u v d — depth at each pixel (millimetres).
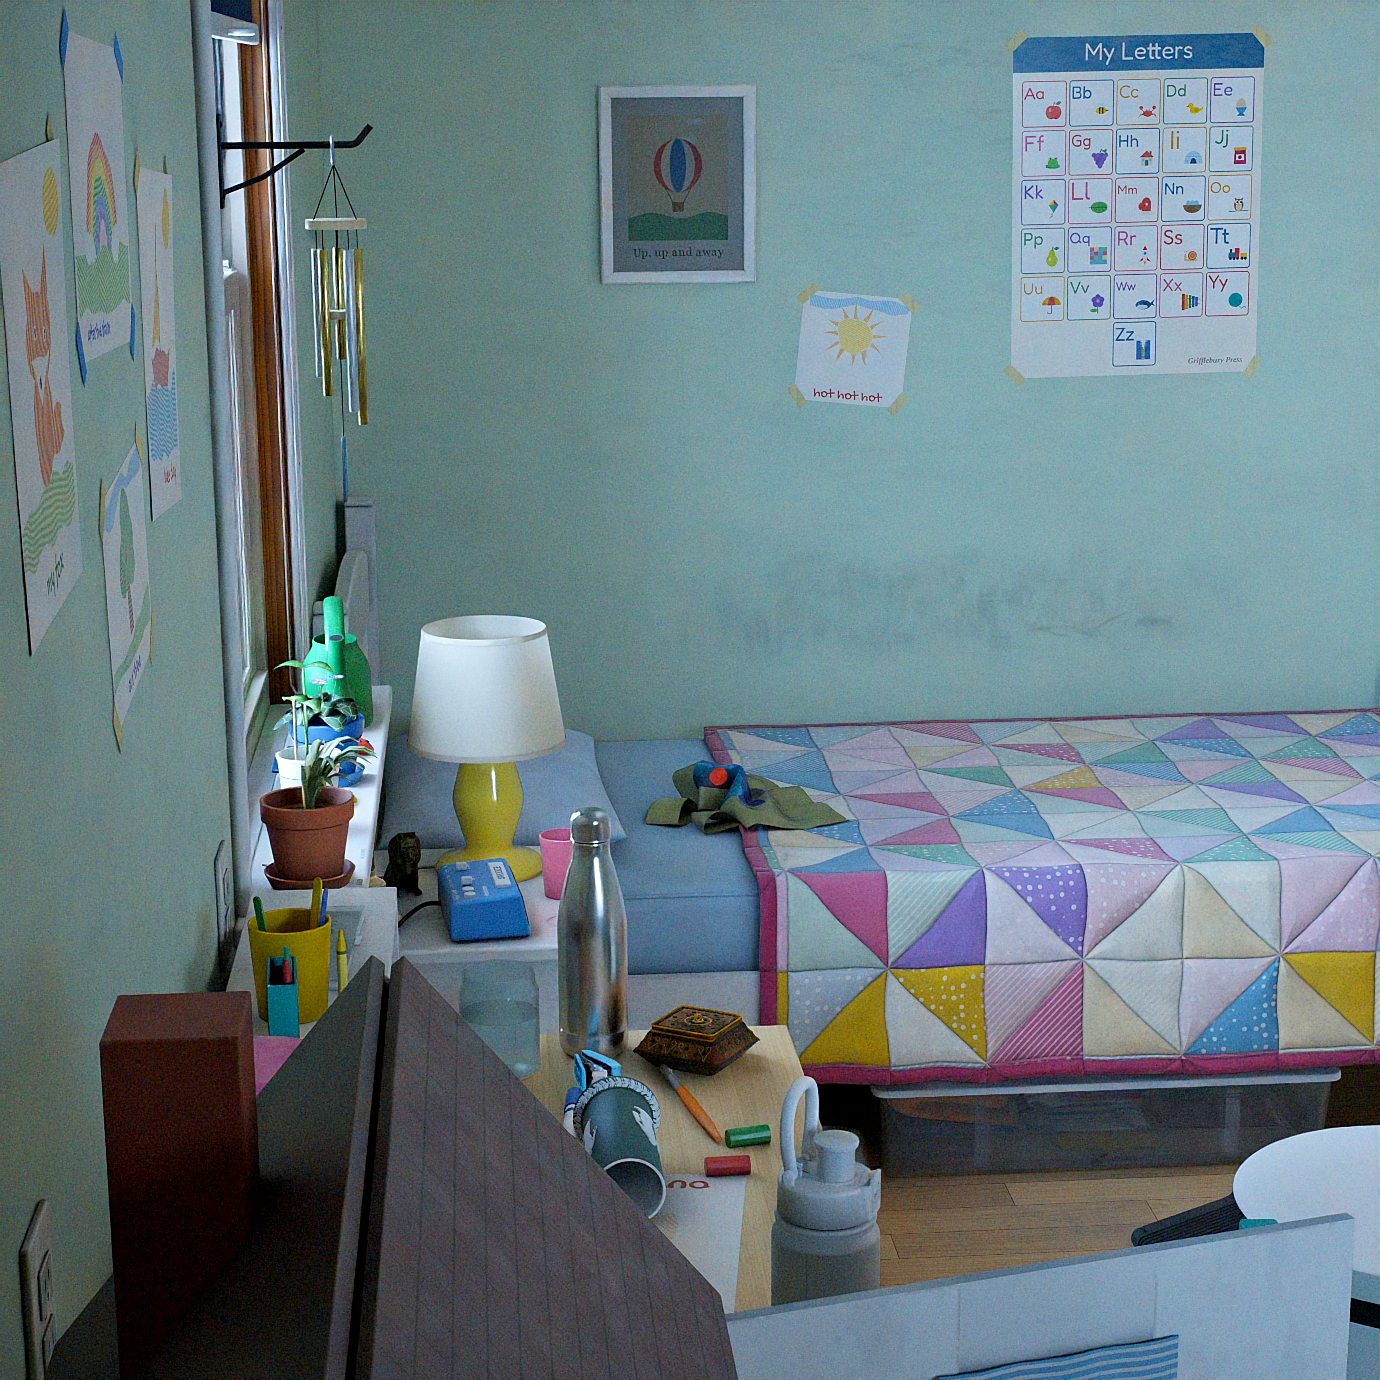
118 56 1942
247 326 3433
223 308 2535
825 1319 1397
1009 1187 4039
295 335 3546
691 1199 2281
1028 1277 1433
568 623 4828
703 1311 1331
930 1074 3957
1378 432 4872
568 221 4663
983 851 4042
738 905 3909
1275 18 4685
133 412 1983
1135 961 3943
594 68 4607
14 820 1441
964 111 4676
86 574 1726
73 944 1633
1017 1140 4218
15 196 1491
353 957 2416
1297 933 3960
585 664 4848
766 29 4616
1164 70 4689
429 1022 1279
